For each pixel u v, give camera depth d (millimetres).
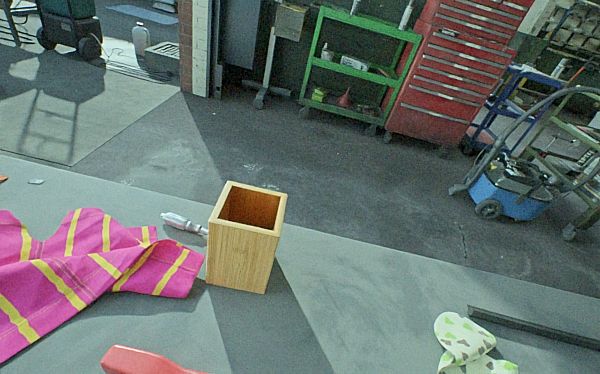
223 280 328
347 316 344
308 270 383
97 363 251
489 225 2004
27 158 1454
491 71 2204
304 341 309
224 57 2420
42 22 2350
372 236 1620
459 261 1631
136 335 275
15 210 348
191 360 270
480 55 2147
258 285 329
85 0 2384
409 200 2008
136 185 1489
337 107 2524
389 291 388
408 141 2857
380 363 310
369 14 2485
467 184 2119
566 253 1961
